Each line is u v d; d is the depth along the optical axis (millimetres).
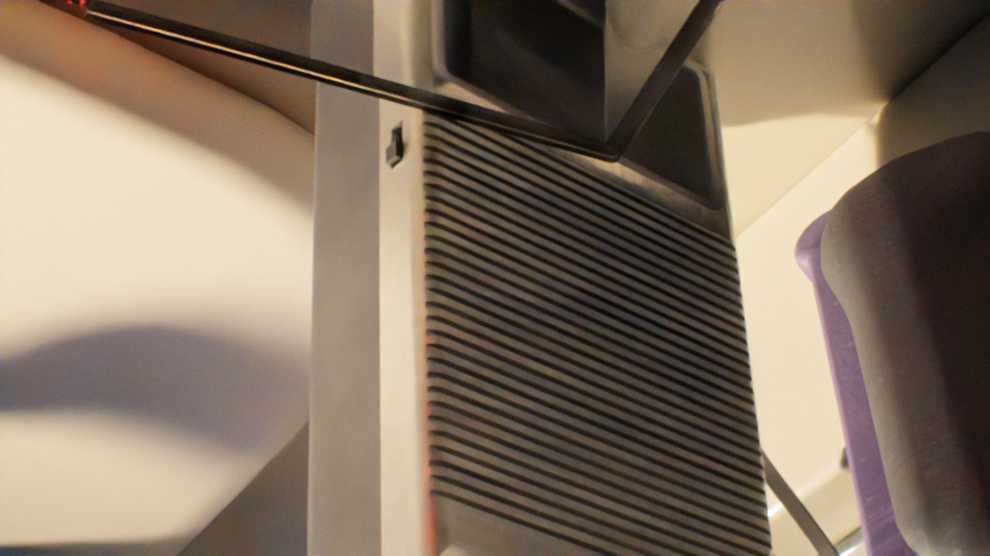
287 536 525
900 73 386
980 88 365
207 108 381
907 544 80
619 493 308
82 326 425
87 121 376
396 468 291
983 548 75
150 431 456
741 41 380
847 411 91
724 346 343
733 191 414
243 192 391
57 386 443
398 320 305
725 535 319
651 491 313
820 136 400
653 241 345
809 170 408
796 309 394
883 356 91
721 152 371
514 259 319
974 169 98
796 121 397
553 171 337
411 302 304
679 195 354
